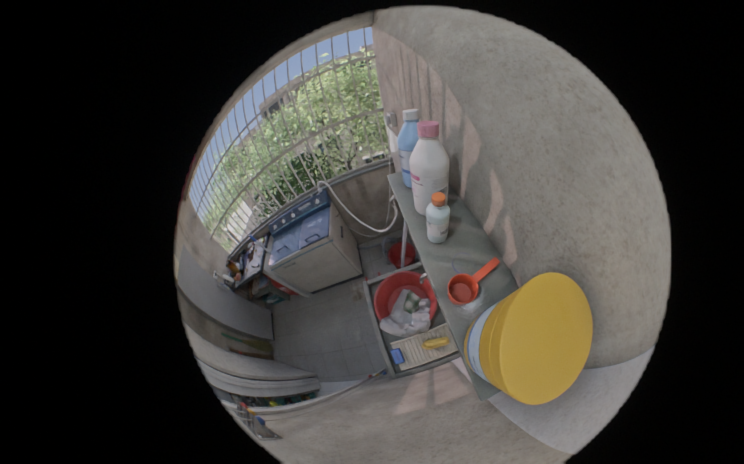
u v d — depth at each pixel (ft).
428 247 1.038
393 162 4.007
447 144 1.058
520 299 0.368
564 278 0.379
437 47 0.312
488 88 0.392
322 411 0.806
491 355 0.357
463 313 0.828
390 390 1.642
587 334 0.267
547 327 0.314
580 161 0.247
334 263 4.371
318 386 3.491
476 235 1.065
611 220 0.205
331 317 5.028
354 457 0.188
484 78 0.354
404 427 0.584
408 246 5.529
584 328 0.280
